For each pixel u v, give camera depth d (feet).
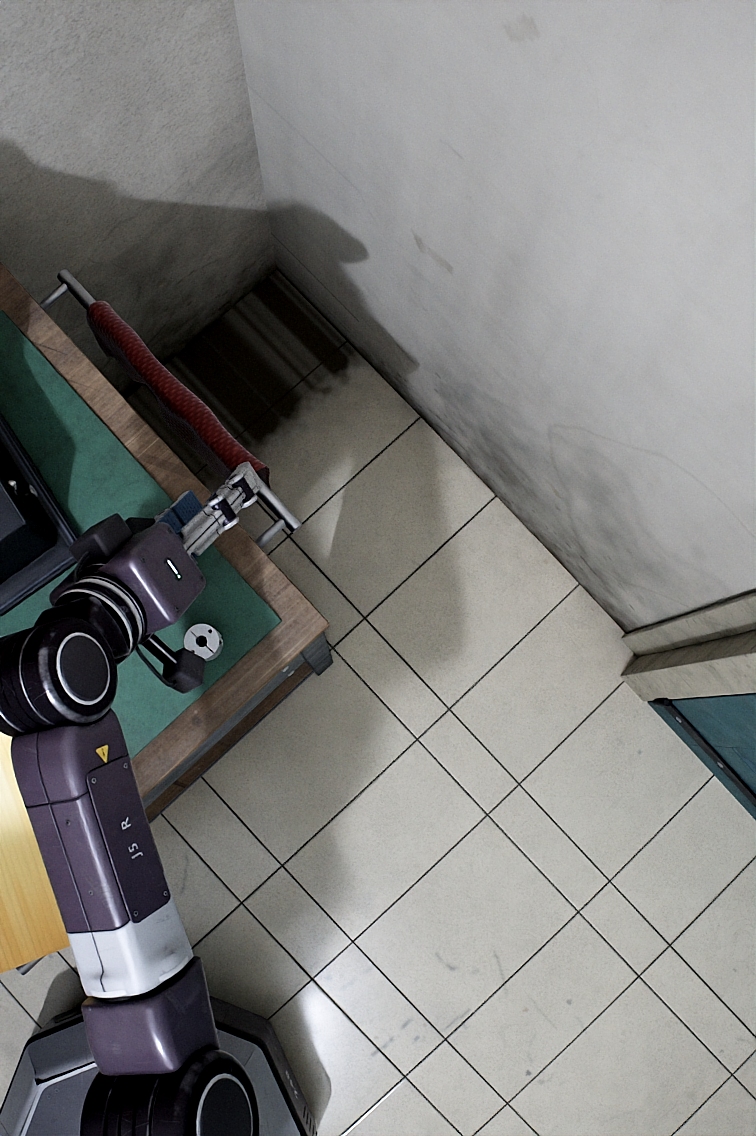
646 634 5.380
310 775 5.720
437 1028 5.533
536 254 3.366
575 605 5.888
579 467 4.532
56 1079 4.650
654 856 5.693
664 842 5.705
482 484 5.976
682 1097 5.498
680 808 5.739
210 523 2.522
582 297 3.333
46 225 4.004
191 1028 2.055
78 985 5.522
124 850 2.046
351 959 5.579
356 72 3.384
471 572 5.902
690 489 3.750
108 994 2.011
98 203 4.158
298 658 3.289
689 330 2.943
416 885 5.645
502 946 5.606
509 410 4.723
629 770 5.760
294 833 5.672
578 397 3.973
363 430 6.007
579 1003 5.567
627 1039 5.542
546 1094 5.490
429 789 5.723
